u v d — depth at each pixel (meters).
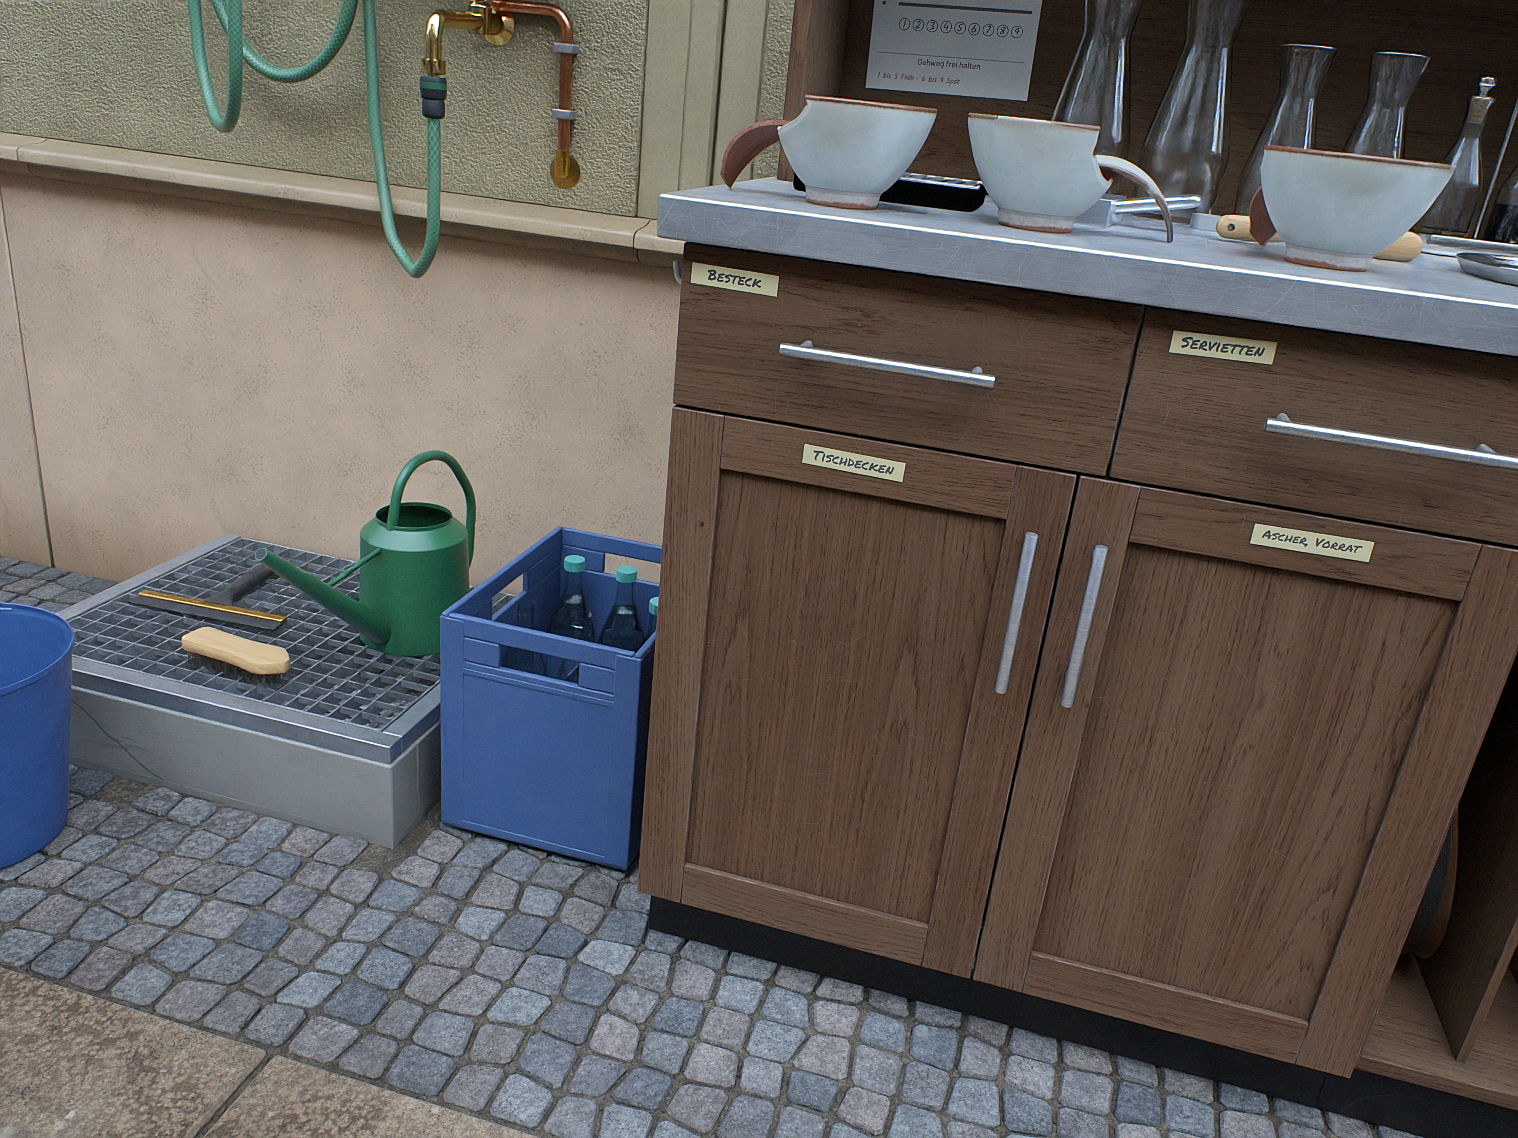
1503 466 0.924
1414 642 1.036
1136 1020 1.240
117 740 1.623
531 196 1.765
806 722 1.227
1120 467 1.043
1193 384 1.003
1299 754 1.099
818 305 1.064
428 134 1.570
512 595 1.978
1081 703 1.131
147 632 1.760
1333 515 1.021
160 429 2.064
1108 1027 1.323
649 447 1.828
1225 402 1.001
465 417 1.896
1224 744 1.115
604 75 1.674
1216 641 1.082
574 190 1.744
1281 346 0.974
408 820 1.585
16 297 2.047
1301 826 1.123
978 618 1.136
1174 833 1.161
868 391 1.080
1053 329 1.017
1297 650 1.065
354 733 1.525
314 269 1.874
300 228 1.856
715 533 1.179
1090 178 1.034
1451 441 0.965
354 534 2.033
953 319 1.037
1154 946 1.211
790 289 1.066
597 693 1.451
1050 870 1.212
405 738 1.540
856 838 1.261
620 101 1.681
